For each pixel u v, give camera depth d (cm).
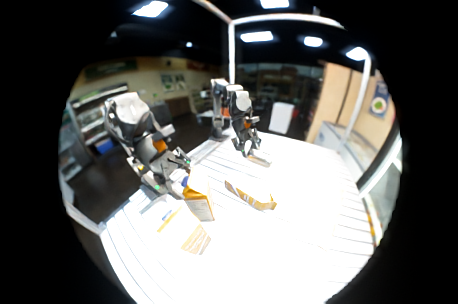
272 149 75.8
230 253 26.9
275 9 165.2
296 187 46.3
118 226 29.3
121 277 14.4
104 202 109.6
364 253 15.5
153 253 25.2
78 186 120.1
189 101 530.7
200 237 21.3
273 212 37.7
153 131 352.0
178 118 484.1
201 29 309.6
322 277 16.3
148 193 40.4
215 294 17.2
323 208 35.7
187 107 532.9
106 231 25.3
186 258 25.0
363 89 38.3
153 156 19.8
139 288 14.0
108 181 146.1
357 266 13.4
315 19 29.1
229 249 27.9
